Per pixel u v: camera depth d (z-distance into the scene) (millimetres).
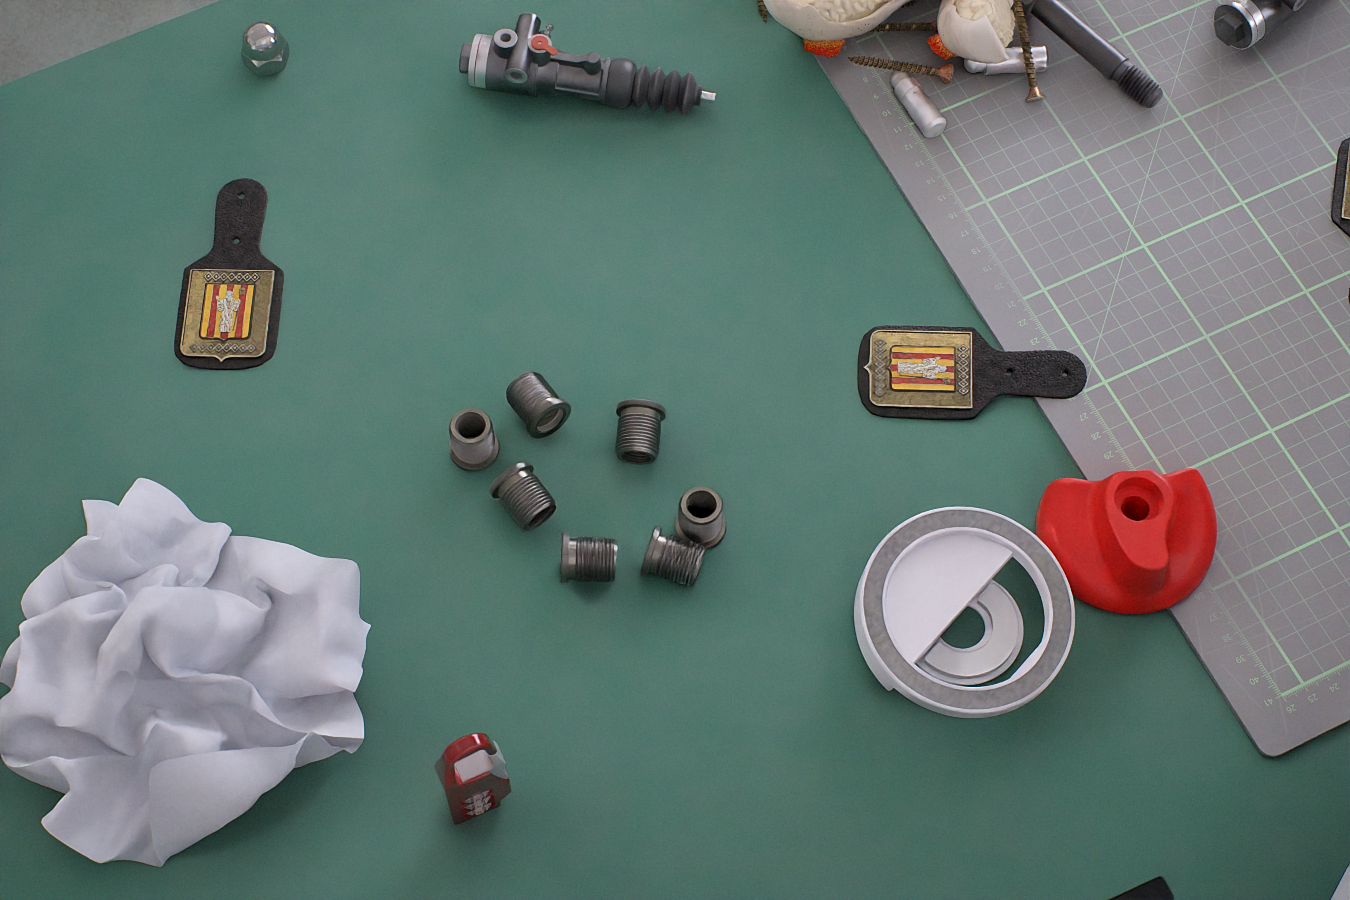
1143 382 950
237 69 1024
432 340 962
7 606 906
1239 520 921
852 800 871
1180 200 990
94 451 937
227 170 1000
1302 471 931
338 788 873
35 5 2094
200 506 926
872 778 875
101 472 933
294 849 862
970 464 936
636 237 985
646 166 1001
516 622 904
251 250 980
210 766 846
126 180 997
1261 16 1008
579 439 940
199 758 844
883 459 937
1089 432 939
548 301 970
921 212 987
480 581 912
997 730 884
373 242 983
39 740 859
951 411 944
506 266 978
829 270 978
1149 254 978
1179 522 900
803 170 1001
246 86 1020
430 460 936
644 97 1003
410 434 941
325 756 866
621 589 910
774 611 906
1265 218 986
